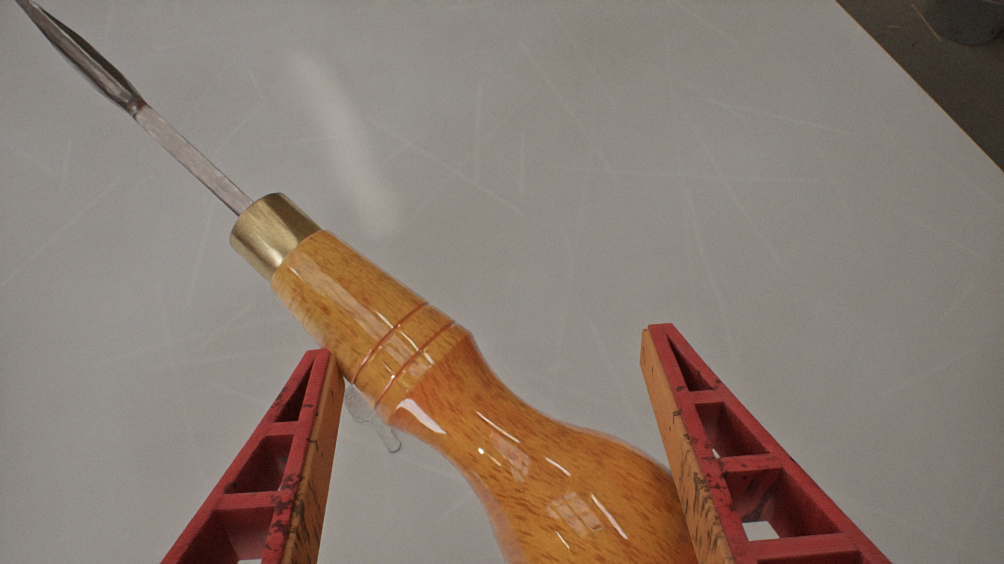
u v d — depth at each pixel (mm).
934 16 1629
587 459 107
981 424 422
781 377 436
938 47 1626
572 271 471
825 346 446
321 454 102
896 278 468
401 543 391
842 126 529
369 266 119
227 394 431
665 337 114
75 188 502
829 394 431
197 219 490
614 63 557
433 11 584
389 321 113
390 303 115
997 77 1584
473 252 477
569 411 426
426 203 496
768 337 449
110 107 537
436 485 406
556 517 103
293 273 117
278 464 104
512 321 454
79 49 129
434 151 517
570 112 534
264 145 519
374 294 115
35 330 450
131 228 486
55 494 402
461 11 584
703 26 577
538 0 591
